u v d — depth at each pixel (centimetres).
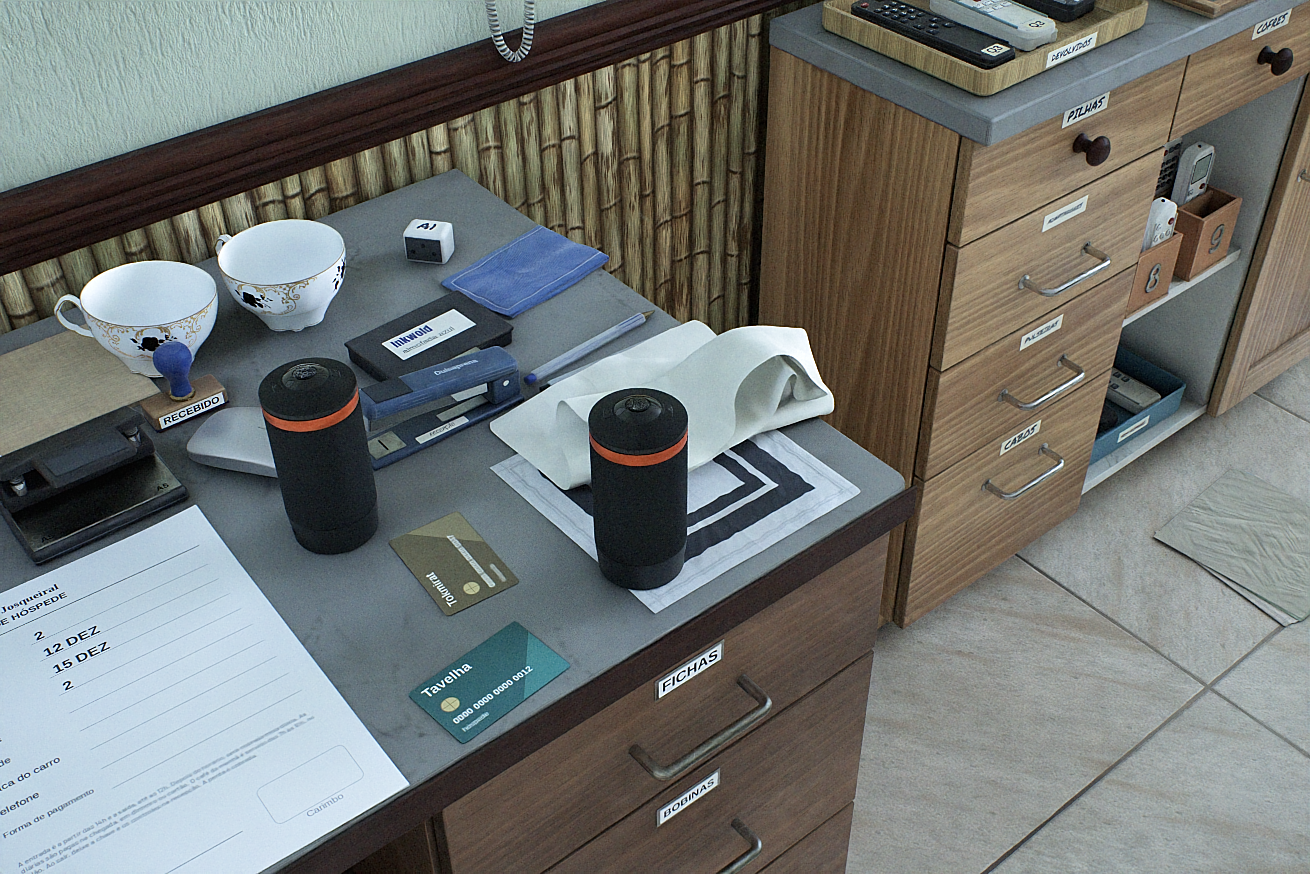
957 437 165.5
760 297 176.3
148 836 77.3
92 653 87.7
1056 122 145.5
